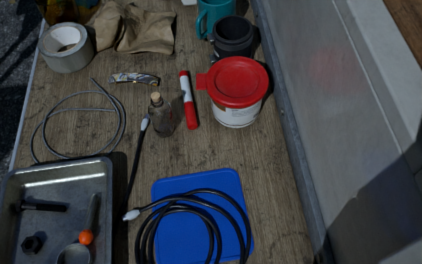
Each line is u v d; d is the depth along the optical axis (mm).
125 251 540
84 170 599
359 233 380
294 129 579
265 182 587
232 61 620
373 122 321
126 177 607
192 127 642
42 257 540
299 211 557
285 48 605
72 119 679
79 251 541
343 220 423
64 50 781
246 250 523
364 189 355
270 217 555
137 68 740
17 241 555
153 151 631
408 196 277
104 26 730
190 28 795
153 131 654
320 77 447
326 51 417
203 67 730
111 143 645
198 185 590
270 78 701
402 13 336
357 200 376
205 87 595
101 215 570
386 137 301
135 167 610
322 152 472
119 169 616
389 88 292
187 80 694
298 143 565
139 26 795
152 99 568
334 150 427
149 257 527
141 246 537
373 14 338
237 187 584
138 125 663
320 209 509
